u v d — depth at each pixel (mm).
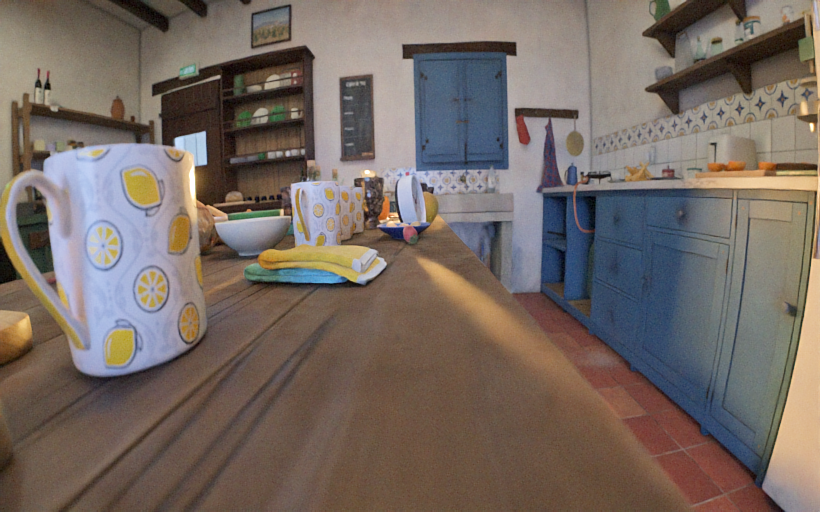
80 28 2196
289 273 279
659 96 1749
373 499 69
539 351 137
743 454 821
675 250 1280
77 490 58
